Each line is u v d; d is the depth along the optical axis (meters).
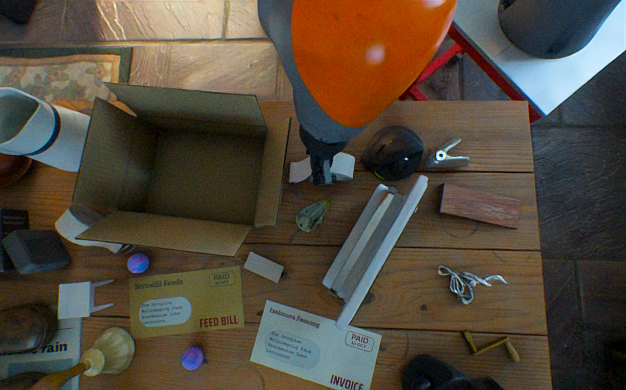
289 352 0.544
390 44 0.199
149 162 0.596
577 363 1.186
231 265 0.575
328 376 0.535
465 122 0.590
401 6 0.190
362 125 0.321
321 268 0.564
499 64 0.744
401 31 0.196
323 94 0.258
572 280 1.231
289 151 0.601
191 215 0.589
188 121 0.548
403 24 0.194
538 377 0.517
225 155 0.603
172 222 0.495
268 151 0.505
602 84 1.343
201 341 0.557
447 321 0.538
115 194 0.514
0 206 0.619
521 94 0.740
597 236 1.251
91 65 1.490
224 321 0.559
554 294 1.227
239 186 0.592
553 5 0.643
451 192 0.546
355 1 0.194
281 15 0.243
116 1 1.551
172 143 0.613
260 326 0.555
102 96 1.462
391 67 0.212
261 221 0.479
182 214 0.590
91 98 1.464
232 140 0.607
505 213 0.553
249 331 0.555
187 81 1.463
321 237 0.573
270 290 0.564
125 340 0.554
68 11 1.561
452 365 0.527
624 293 1.212
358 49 0.206
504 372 0.521
